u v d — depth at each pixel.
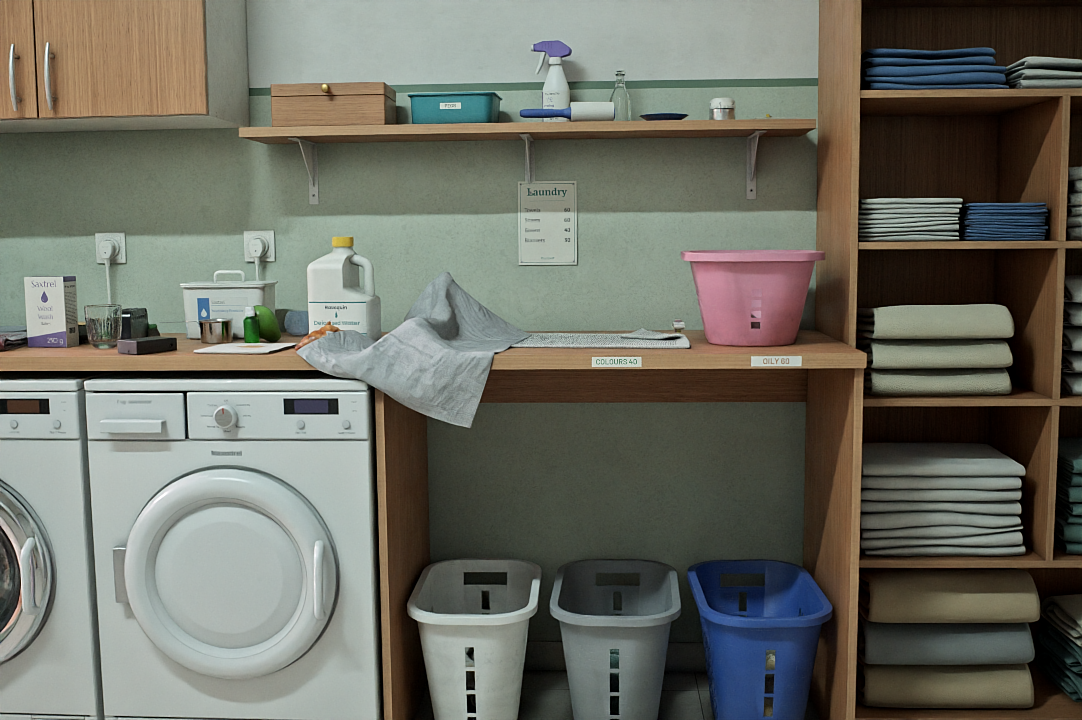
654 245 2.865
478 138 2.798
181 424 2.351
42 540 2.383
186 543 2.347
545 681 2.922
